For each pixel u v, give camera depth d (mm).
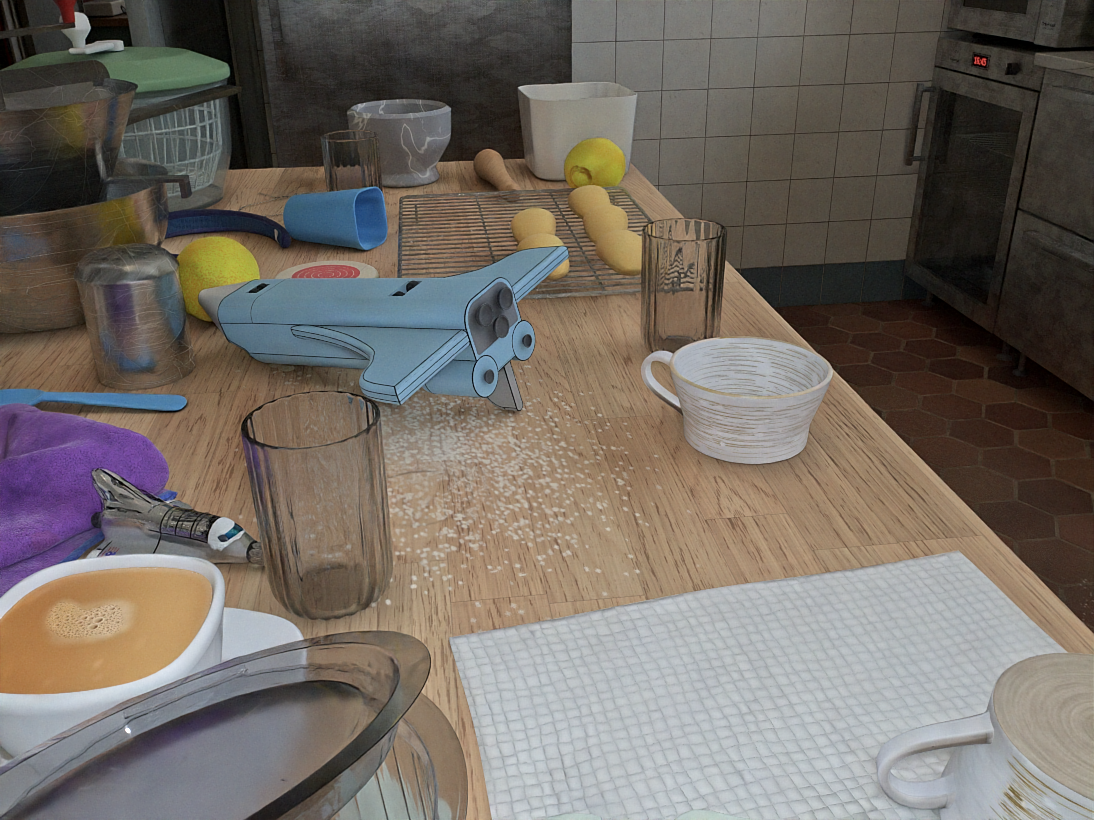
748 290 954
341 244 1088
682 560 547
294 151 2409
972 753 376
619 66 3129
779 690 452
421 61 2359
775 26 3138
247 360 813
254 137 3073
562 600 516
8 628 404
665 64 3144
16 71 861
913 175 3404
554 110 1329
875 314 3470
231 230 1163
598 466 644
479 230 1082
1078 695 373
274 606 515
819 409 716
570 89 1466
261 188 1365
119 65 1148
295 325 748
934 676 459
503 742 424
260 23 2284
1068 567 2094
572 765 413
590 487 620
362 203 1118
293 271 995
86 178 851
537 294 885
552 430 692
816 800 395
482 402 735
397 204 1275
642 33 3096
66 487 568
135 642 395
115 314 736
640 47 3113
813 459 649
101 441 583
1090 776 338
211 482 632
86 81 922
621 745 423
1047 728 358
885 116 3305
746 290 954
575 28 3065
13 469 564
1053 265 2674
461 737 429
